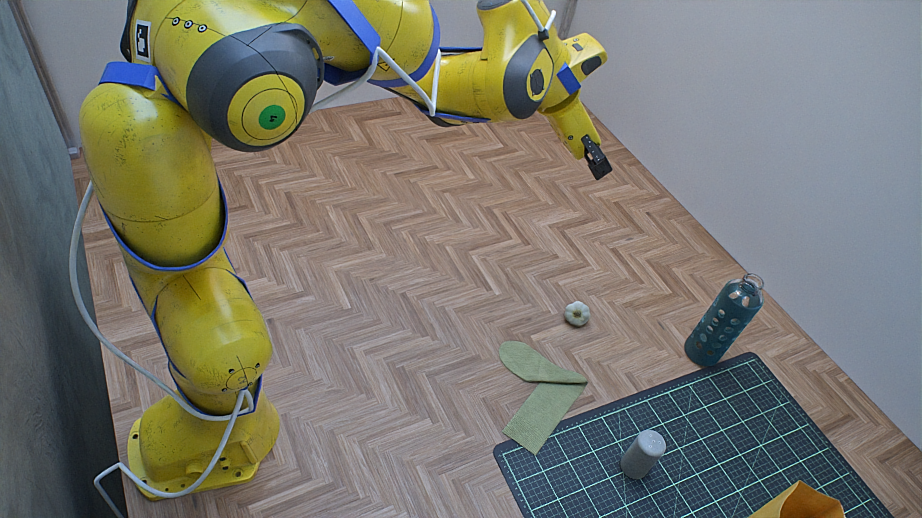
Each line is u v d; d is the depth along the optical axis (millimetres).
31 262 1348
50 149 1999
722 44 1330
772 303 1371
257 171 1424
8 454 903
